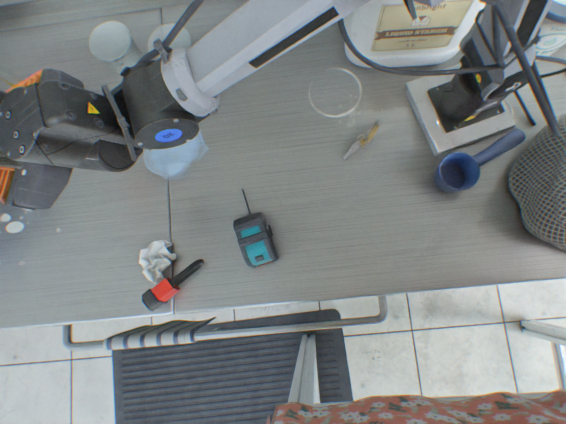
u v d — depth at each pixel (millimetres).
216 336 631
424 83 605
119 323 1483
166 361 1434
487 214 579
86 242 626
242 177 622
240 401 1388
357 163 610
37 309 614
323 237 595
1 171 424
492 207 581
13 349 1501
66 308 610
